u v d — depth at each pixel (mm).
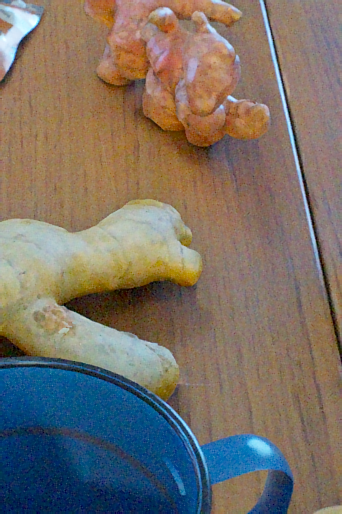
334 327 472
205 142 537
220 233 502
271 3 637
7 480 367
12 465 363
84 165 530
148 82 545
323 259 495
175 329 461
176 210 511
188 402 436
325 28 622
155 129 551
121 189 520
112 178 525
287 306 473
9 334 418
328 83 585
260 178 529
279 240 501
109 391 336
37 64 585
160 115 544
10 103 561
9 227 437
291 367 450
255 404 436
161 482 341
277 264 490
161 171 530
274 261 491
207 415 432
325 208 517
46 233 436
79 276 438
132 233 450
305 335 462
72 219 504
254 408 435
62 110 559
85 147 540
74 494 372
